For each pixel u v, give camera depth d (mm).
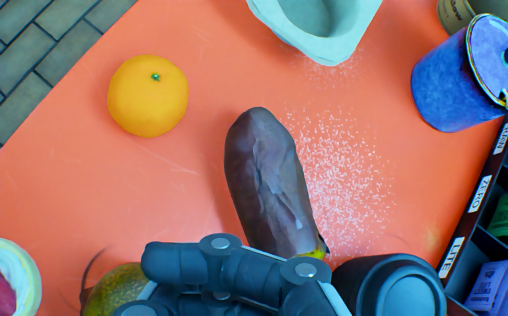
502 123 593
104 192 423
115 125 438
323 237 482
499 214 540
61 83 429
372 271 414
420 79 532
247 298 179
